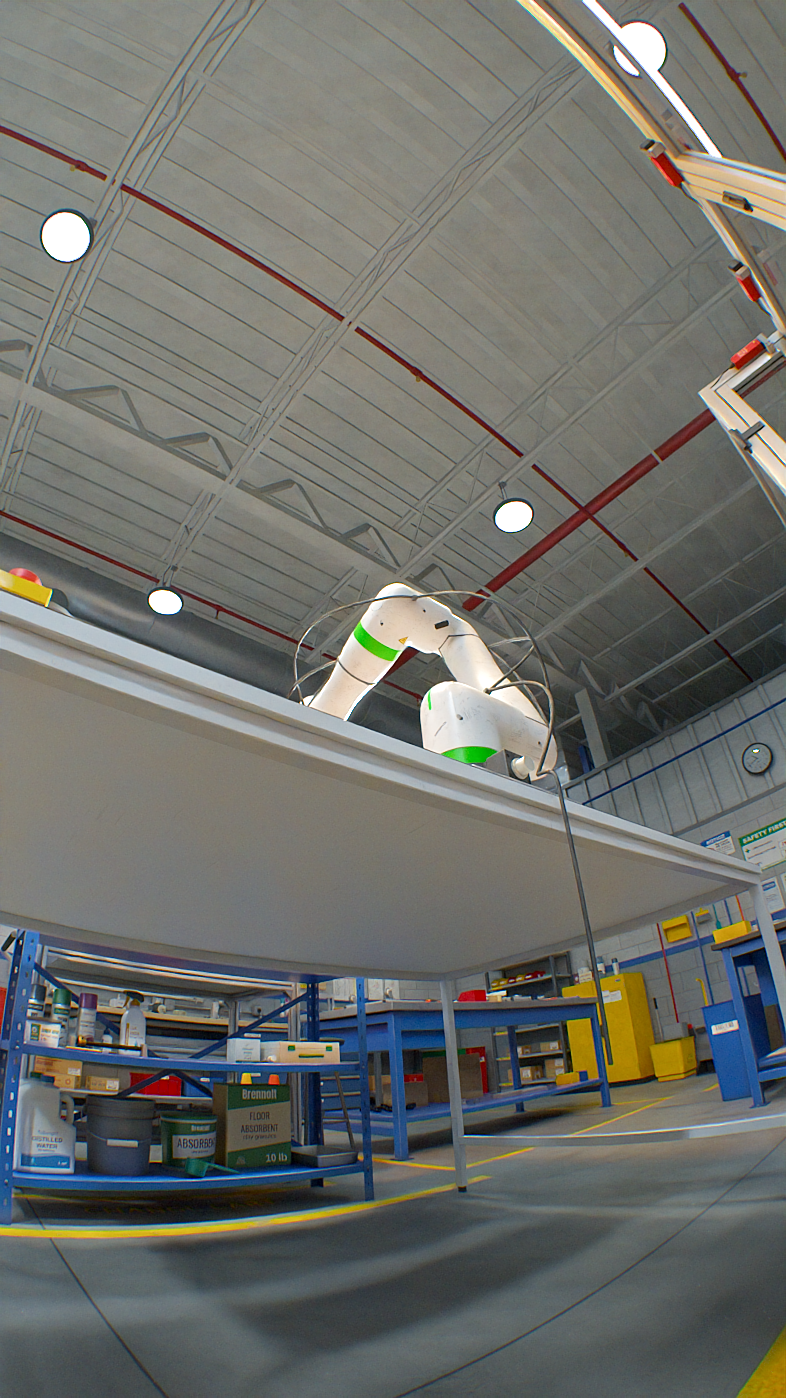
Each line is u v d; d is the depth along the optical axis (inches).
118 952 69.20
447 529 215.40
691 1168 54.57
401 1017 110.84
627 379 163.61
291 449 218.49
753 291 52.10
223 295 165.16
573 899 51.09
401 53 104.67
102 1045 59.61
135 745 24.89
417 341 183.85
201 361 184.33
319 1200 63.04
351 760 25.16
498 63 105.61
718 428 208.40
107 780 27.55
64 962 83.10
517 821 30.84
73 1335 20.67
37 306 157.15
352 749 25.54
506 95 114.52
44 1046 51.31
